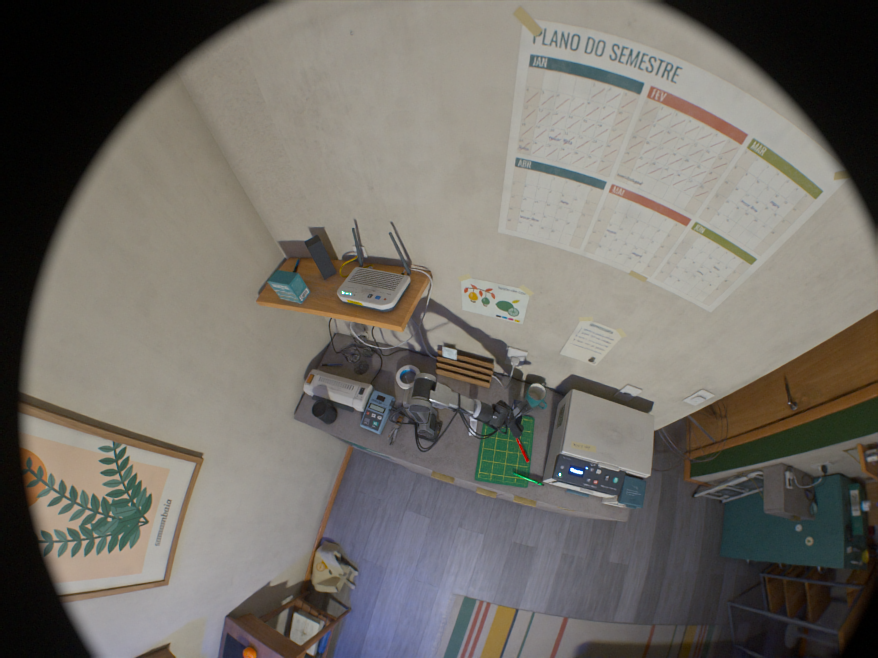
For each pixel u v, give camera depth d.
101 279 0.249
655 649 1.291
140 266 0.327
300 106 0.302
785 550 0.954
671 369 0.755
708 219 0.321
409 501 1.732
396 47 0.209
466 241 0.599
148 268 0.349
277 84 0.251
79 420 0.259
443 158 0.404
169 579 0.496
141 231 0.296
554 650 1.356
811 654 0.881
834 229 0.178
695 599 1.406
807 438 0.767
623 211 0.394
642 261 0.476
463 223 0.550
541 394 1.114
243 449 0.852
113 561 0.322
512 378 1.184
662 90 0.181
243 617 0.836
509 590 1.527
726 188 0.255
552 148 0.334
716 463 1.445
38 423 0.168
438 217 0.549
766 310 0.400
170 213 0.343
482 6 0.145
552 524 1.679
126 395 0.374
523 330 0.866
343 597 1.481
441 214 0.539
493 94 0.270
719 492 1.498
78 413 0.257
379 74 0.253
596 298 0.633
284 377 1.010
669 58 0.139
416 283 0.710
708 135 0.203
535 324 0.819
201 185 0.382
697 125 0.199
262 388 0.896
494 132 0.334
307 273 0.743
